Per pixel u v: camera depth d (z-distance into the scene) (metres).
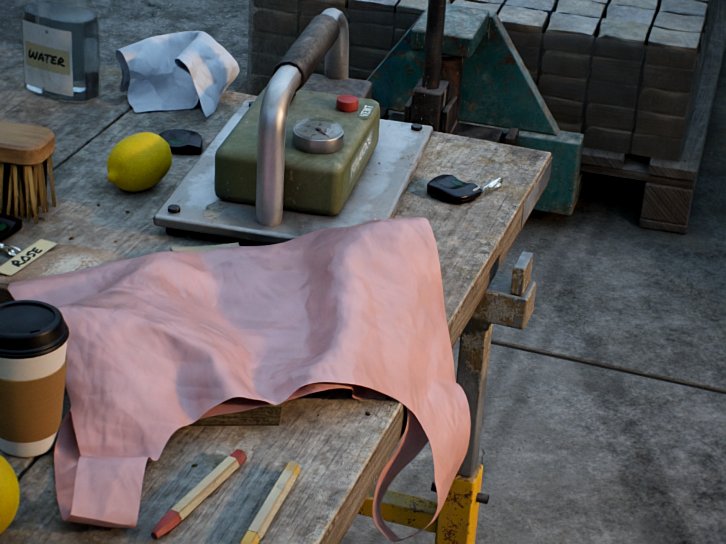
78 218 1.531
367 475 1.212
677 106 3.258
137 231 1.514
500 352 2.881
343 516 1.166
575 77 3.298
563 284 3.119
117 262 1.395
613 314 3.025
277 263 1.416
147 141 1.567
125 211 1.549
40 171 1.511
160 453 1.177
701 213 3.435
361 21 3.358
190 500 1.132
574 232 3.321
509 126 3.265
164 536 1.111
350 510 1.183
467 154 1.713
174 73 1.808
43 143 1.492
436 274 1.374
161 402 1.205
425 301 1.360
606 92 3.284
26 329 1.137
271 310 1.351
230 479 1.174
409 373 1.302
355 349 1.263
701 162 3.674
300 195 1.499
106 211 1.547
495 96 3.245
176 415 1.203
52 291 1.350
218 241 1.499
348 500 1.171
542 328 2.964
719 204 3.480
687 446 2.648
